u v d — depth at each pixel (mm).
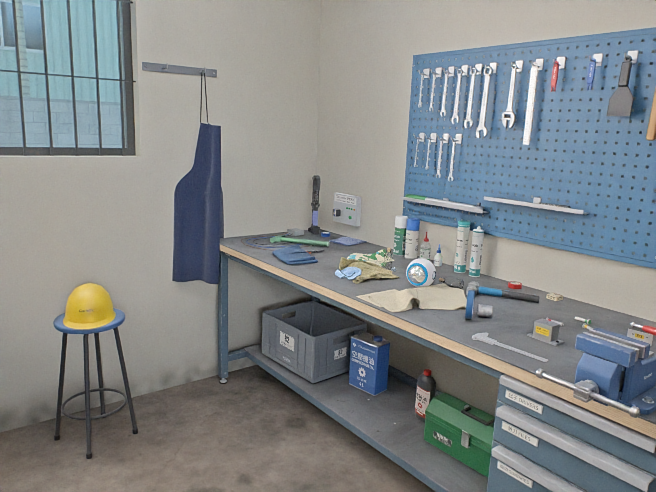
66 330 2305
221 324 3049
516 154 2240
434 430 2266
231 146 3015
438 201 2549
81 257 2641
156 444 2518
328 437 2627
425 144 2629
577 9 2003
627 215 1913
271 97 3110
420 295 2037
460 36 2429
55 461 2365
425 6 2572
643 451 1270
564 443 1393
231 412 2823
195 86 2826
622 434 1271
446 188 2552
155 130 2743
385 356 2696
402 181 2806
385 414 2520
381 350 2662
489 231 2381
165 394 2985
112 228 2705
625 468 1288
